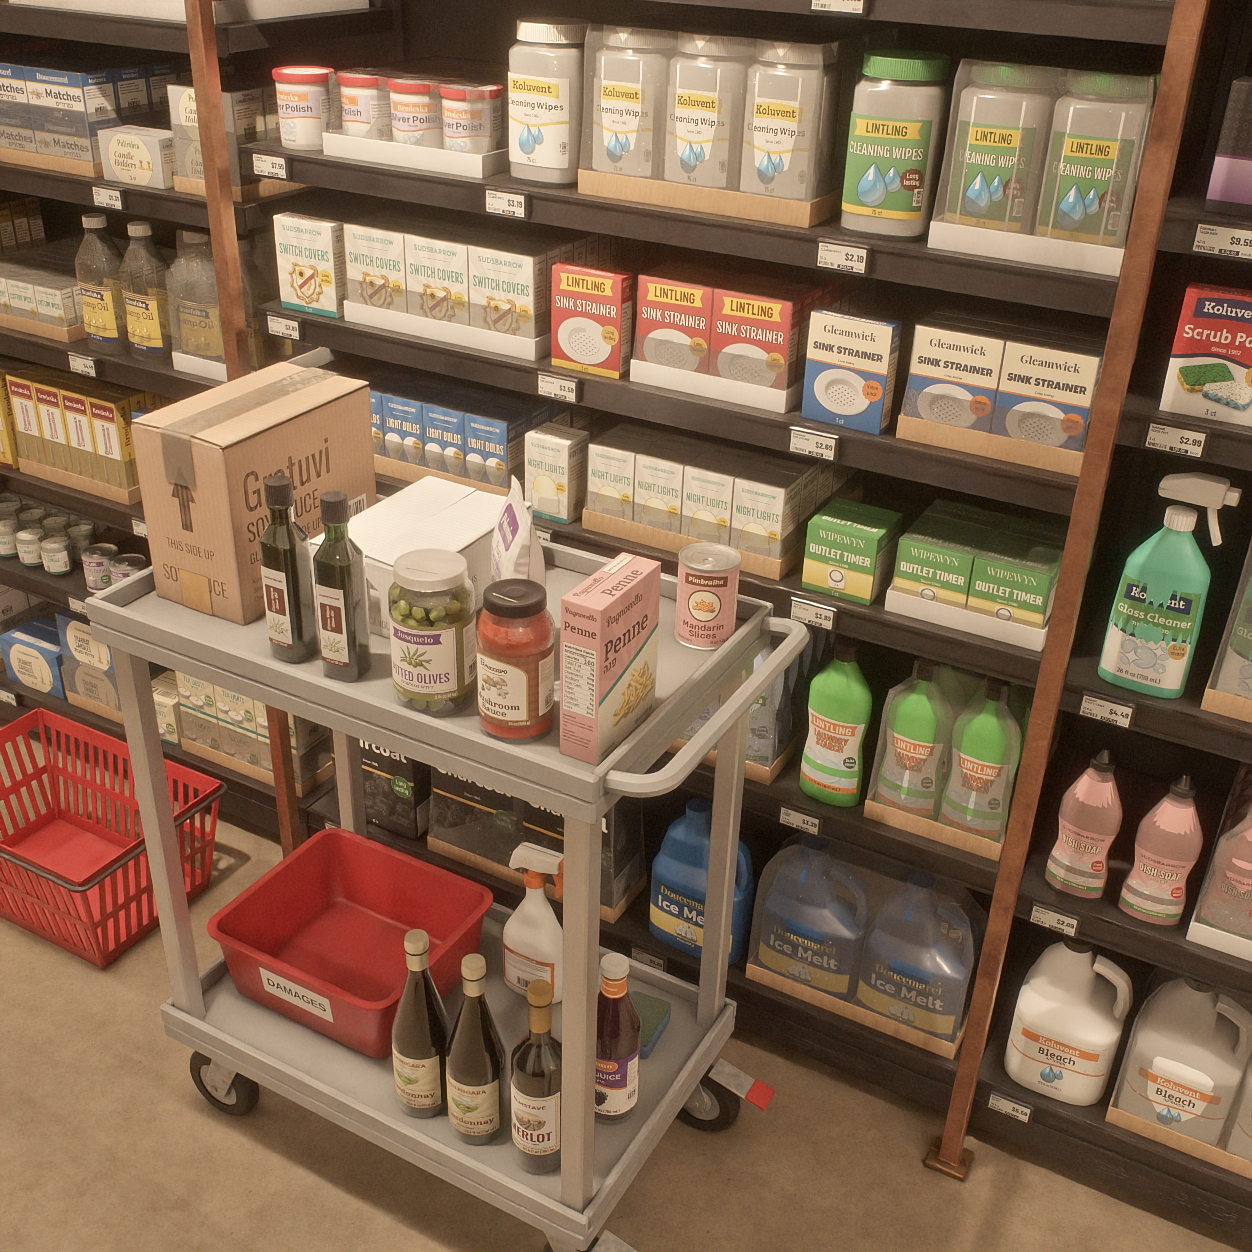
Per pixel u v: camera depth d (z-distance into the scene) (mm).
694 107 1682
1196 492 1587
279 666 1570
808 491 1931
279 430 1669
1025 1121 2050
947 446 1702
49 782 2740
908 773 1941
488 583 1766
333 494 1516
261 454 1652
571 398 1906
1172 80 1337
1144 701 1695
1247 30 1672
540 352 1955
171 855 1894
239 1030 2030
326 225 2029
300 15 2111
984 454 1683
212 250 2048
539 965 2057
